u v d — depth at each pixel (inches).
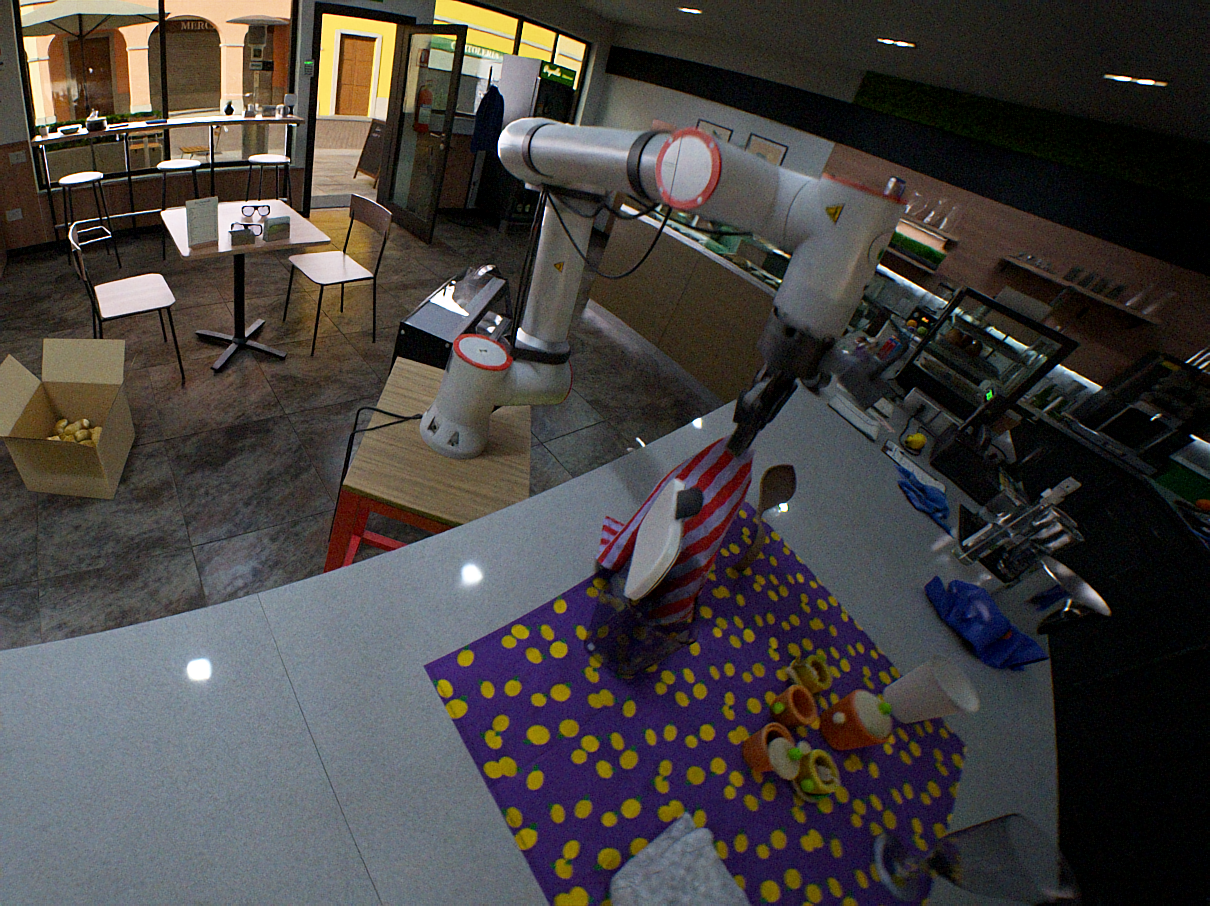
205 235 76.90
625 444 86.91
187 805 14.18
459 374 32.18
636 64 150.54
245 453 82.54
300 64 139.08
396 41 146.67
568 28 149.18
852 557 20.48
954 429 27.82
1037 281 44.48
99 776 14.67
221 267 140.67
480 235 180.25
